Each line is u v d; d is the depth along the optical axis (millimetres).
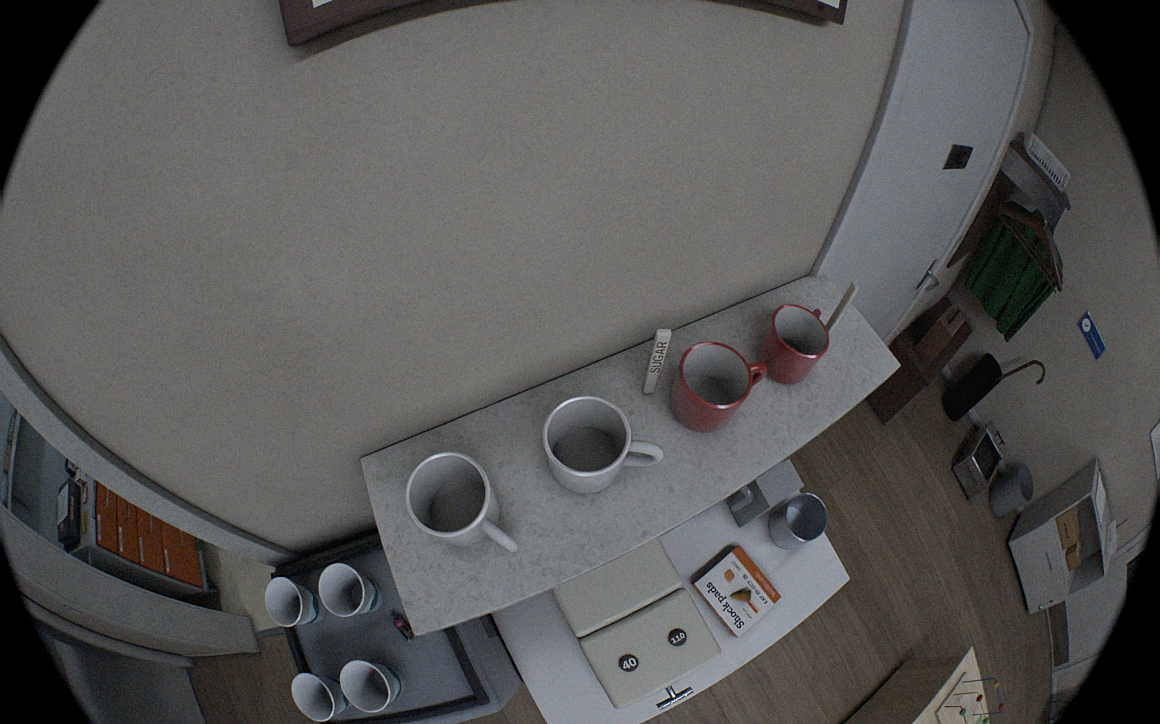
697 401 378
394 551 357
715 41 213
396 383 353
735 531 768
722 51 221
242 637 1119
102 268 115
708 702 1190
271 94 131
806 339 460
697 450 415
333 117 163
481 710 415
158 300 164
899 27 216
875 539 1499
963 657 702
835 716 1040
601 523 377
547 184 267
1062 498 875
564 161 257
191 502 315
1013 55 251
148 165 105
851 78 271
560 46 188
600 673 424
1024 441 1330
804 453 1774
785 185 372
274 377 273
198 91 100
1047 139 605
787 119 296
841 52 241
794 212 418
